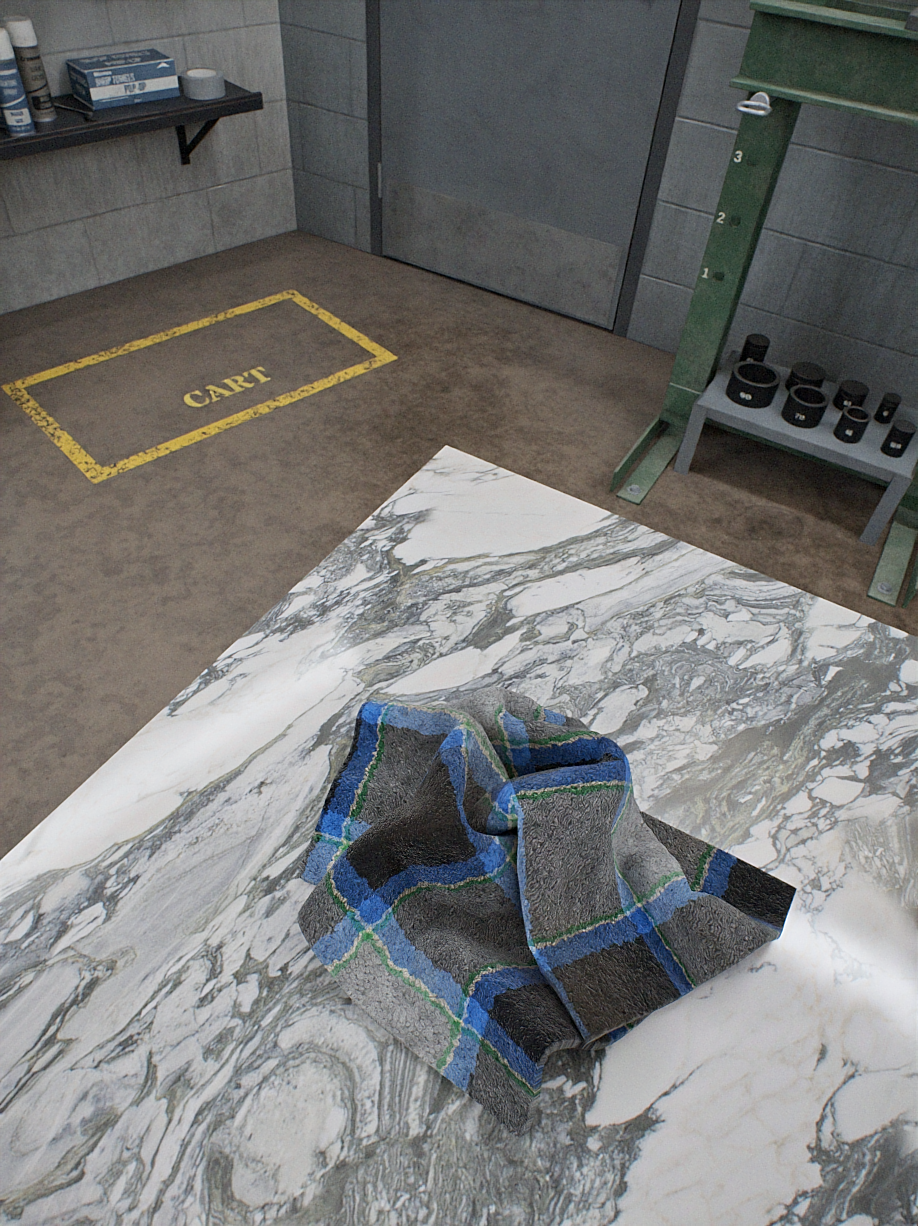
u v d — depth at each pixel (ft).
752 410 6.339
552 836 1.297
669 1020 1.308
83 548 5.818
